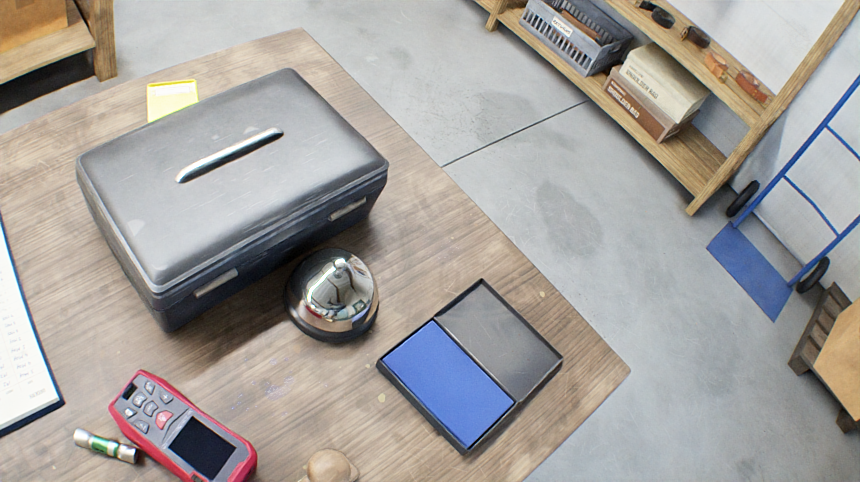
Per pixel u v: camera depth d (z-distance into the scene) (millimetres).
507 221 1960
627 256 2033
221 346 481
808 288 2118
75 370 422
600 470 1519
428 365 515
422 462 474
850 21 1770
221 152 486
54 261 470
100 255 490
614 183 2248
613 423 1620
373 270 573
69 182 522
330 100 696
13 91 1665
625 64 2294
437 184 664
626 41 2462
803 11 1925
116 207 432
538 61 2607
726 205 2414
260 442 443
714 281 2101
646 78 2255
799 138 2170
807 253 2334
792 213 2325
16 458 360
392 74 2245
